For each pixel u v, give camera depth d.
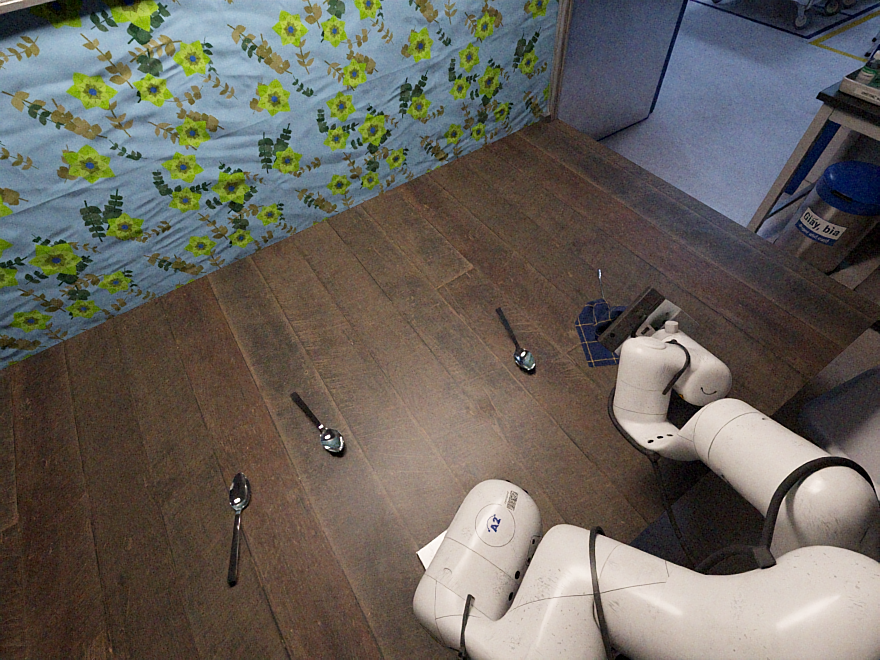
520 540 0.470
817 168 2.117
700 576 0.364
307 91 1.032
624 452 0.831
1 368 1.043
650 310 0.728
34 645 0.710
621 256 1.128
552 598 0.388
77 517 0.827
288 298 1.118
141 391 0.982
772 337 0.958
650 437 0.613
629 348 0.631
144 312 1.122
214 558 0.769
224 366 1.008
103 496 0.847
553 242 1.174
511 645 0.378
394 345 1.011
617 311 0.923
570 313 1.032
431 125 1.291
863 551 0.384
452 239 1.207
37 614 0.736
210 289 1.155
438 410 0.908
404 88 1.167
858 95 1.447
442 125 1.313
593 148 1.415
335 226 1.272
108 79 0.817
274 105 1.010
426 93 1.213
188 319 1.099
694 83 3.001
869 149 1.916
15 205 0.859
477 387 0.933
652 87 2.595
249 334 1.058
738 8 3.670
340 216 1.297
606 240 1.166
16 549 0.800
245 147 1.034
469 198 1.307
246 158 1.051
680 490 0.785
